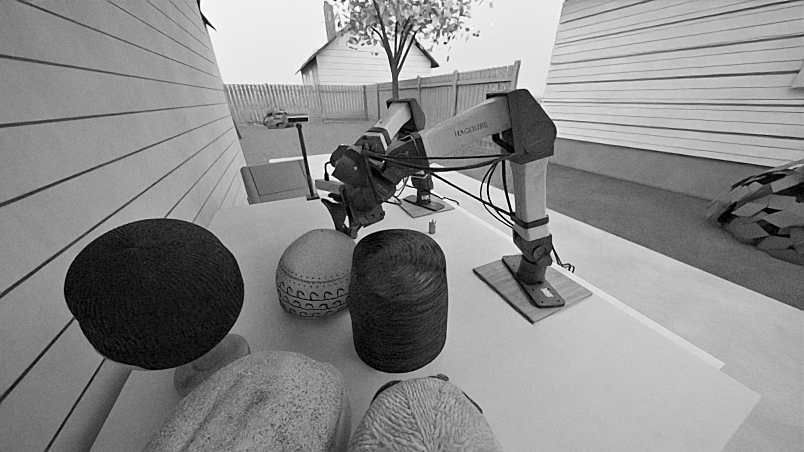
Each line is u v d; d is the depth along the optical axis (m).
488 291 0.629
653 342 0.495
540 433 0.363
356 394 0.413
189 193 1.145
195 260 0.317
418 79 7.921
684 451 0.343
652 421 0.375
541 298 0.580
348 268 0.541
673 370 0.445
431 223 0.867
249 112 11.148
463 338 0.507
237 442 0.238
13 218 0.417
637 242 2.227
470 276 0.682
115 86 0.776
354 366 0.456
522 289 0.622
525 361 0.462
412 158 0.434
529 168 0.483
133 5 1.016
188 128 1.320
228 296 0.366
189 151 1.261
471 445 0.240
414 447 0.238
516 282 0.646
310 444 0.268
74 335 0.475
